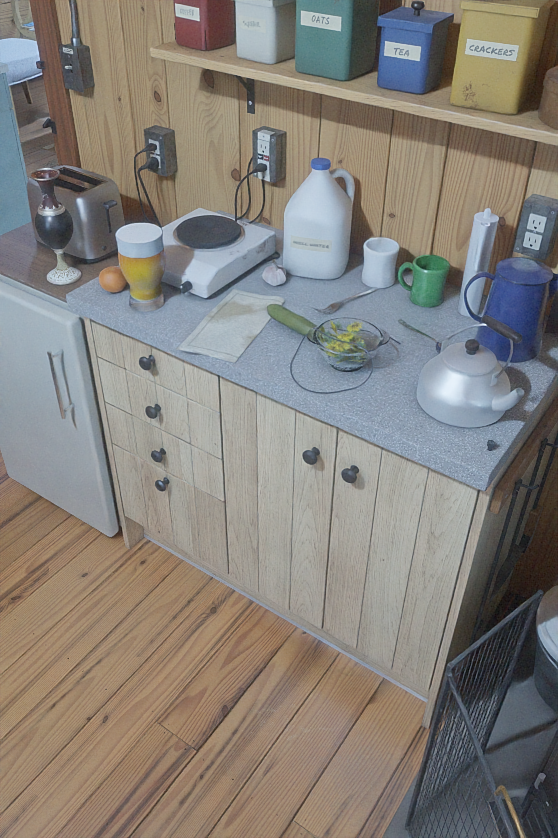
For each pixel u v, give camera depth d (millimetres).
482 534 1445
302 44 1479
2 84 3166
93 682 1958
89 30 2005
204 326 1608
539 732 1864
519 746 1836
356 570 1696
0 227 3422
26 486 2439
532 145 1506
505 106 1327
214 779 1770
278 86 1766
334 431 1497
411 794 1744
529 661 2017
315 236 1710
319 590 1824
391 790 1756
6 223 3441
